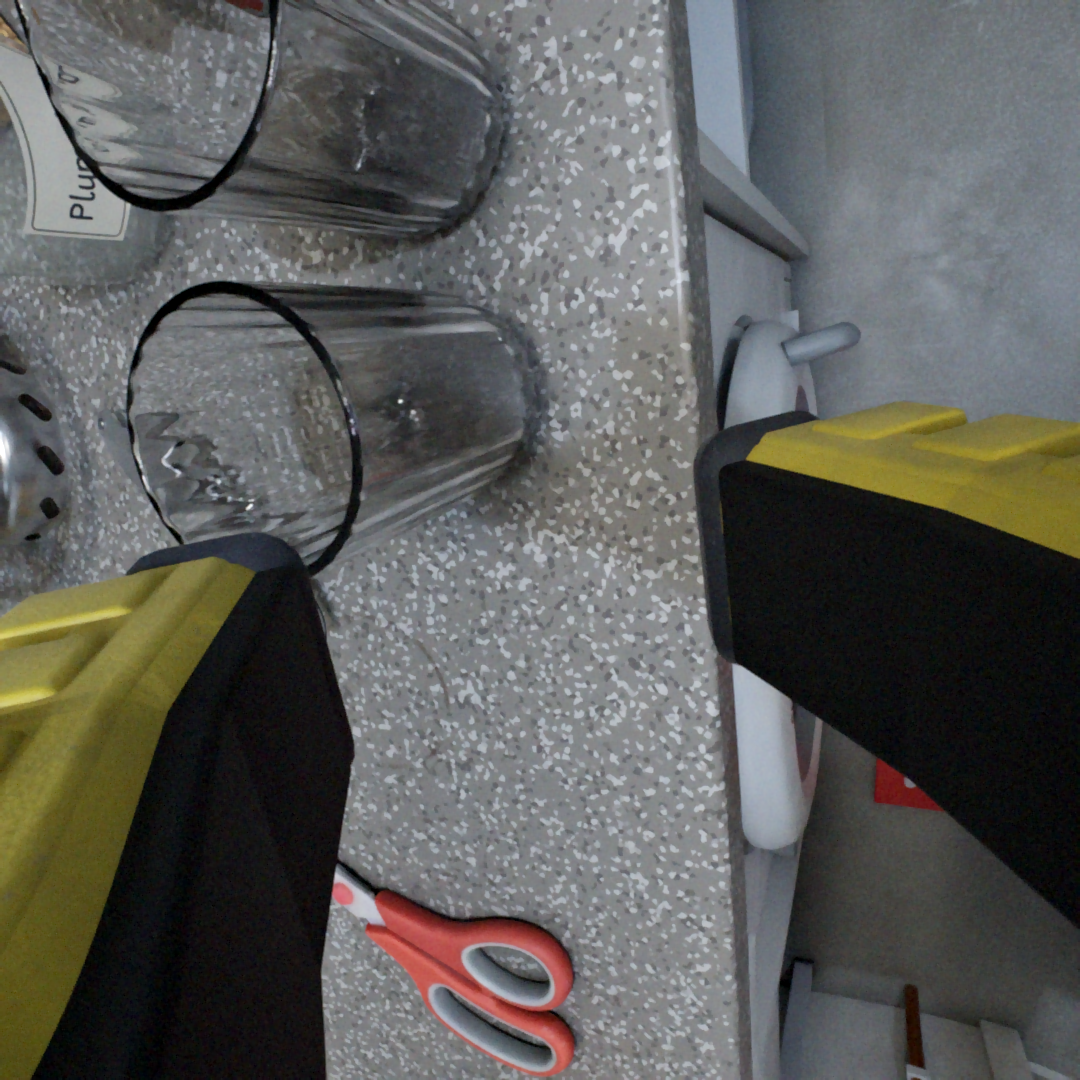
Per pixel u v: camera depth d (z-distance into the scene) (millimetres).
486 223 228
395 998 346
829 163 958
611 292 218
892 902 1198
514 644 265
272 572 54
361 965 349
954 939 1172
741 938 278
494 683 273
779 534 57
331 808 52
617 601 244
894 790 1133
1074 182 861
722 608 68
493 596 263
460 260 234
